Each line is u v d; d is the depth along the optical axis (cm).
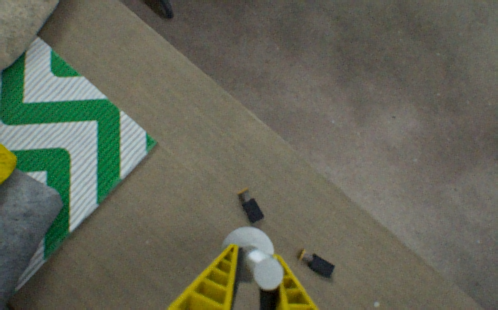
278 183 20.0
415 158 113.6
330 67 118.4
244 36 119.3
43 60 20.5
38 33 21.2
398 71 119.1
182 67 21.1
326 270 18.8
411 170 112.8
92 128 19.9
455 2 125.0
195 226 19.4
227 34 119.2
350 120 115.2
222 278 10.2
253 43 118.9
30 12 19.5
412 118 116.2
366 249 19.6
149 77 20.9
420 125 115.8
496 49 122.1
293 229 19.6
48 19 21.4
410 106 116.9
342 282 19.2
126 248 19.1
